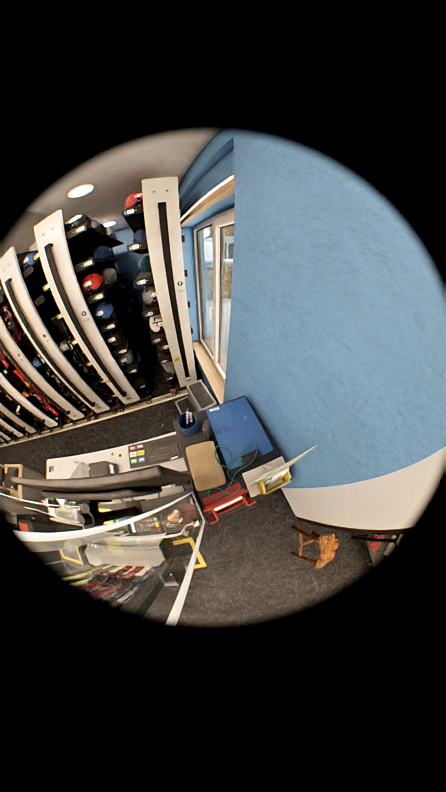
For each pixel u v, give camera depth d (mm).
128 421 1706
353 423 234
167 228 601
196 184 417
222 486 481
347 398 248
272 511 993
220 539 829
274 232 253
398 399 117
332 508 470
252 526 907
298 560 494
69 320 770
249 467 530
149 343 2848
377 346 151
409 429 85
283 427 547
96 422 1654
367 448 188
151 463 679
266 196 178
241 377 829
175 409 1846
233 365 890
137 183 327
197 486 448
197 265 1366
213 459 520
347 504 367
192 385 1600
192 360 1695
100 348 1098
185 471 662
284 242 248
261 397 670
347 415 251
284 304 363
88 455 666
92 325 917
